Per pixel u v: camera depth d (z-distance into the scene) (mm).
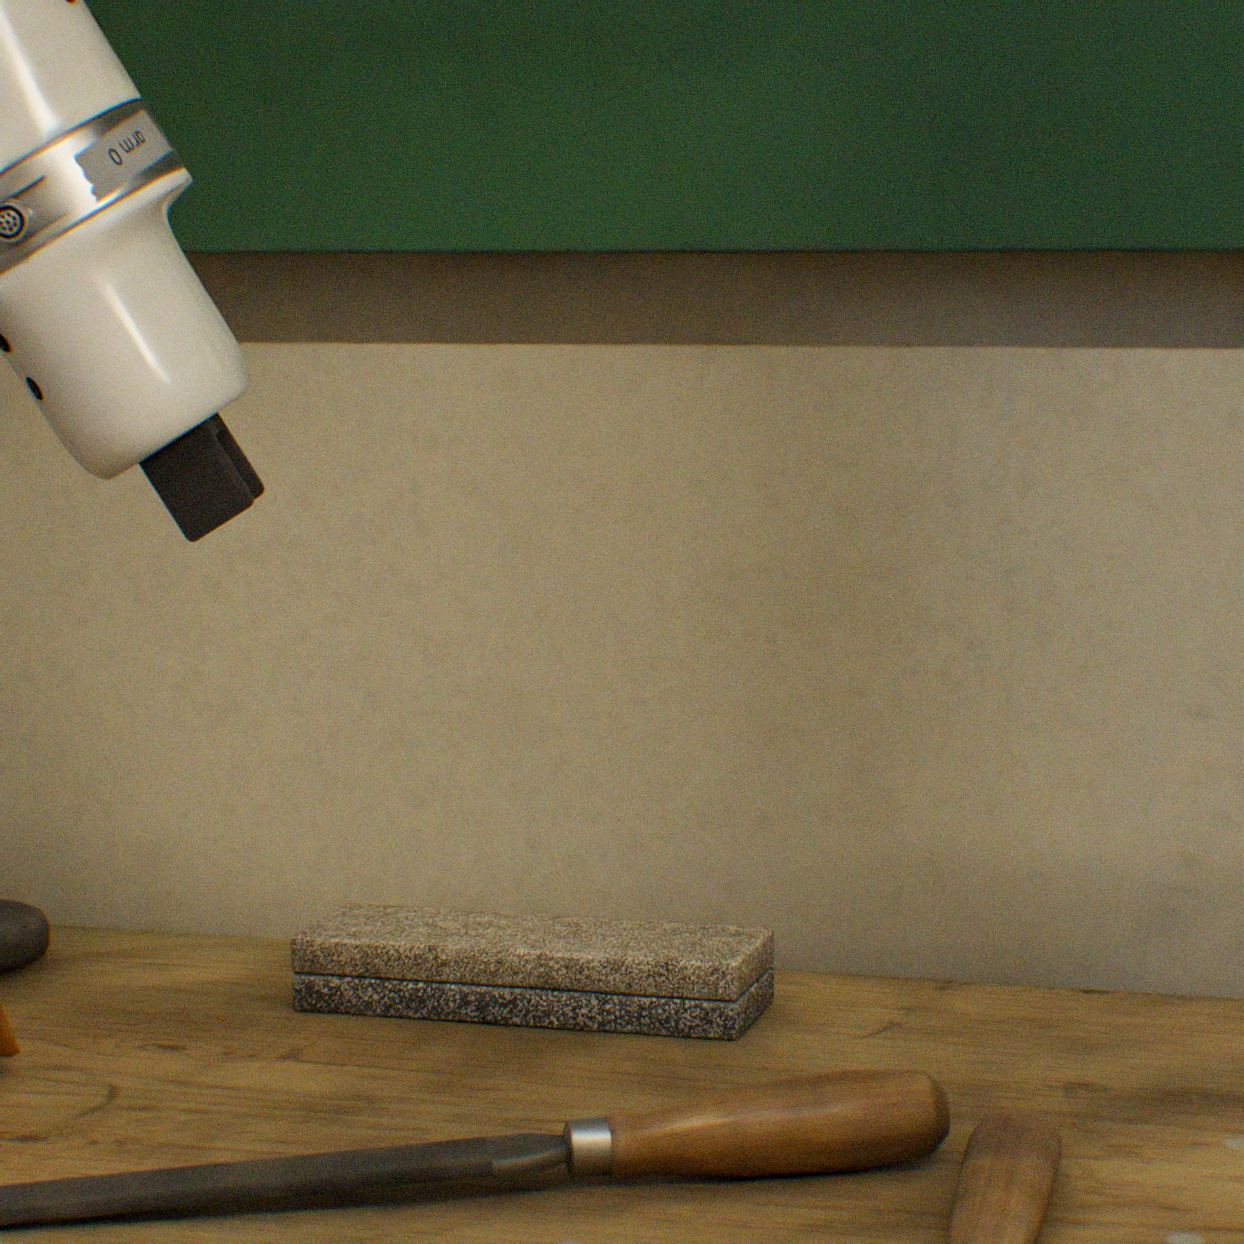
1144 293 1036
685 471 1088
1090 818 1066
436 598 1120
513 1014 1027
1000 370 1053
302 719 1141
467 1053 998
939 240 1020
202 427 822
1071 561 1055
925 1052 993
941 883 1083
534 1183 870
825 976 1087
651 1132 861
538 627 1111
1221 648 1046
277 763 1146
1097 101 1000
